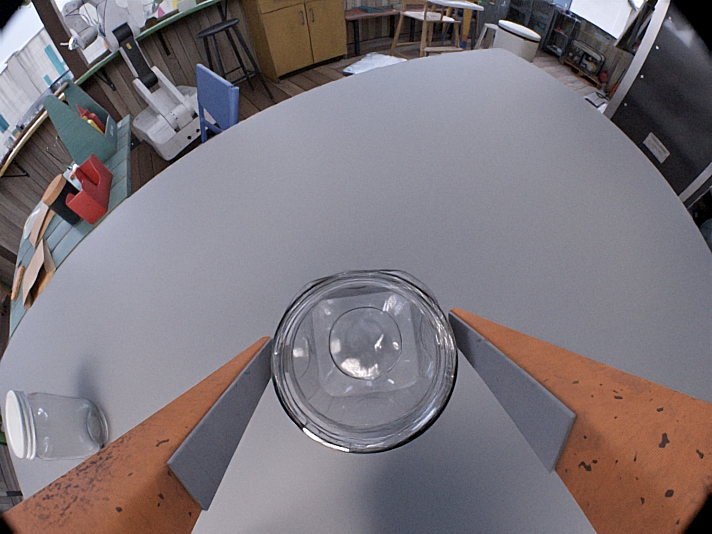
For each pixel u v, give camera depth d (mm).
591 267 238
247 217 290
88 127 399
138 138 1735
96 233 312
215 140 362
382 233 270
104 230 312
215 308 248
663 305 202
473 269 248
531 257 249
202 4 958
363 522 161
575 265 241
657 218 262
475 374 209
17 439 66
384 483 176
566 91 426
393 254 260
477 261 252
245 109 1744
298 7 1327
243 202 300
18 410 79
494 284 241
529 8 2031
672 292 206
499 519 146
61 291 274
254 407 72
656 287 215
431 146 322
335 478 181
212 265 268
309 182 305
